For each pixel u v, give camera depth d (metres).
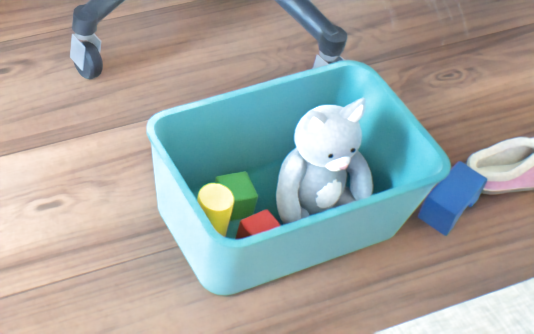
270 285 1.253
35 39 1.525
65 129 1.405
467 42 1.596
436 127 1.463
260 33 1.573
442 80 1.532
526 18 1.648
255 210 1.326
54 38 1.530
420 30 1.607
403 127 1.298
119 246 1.276
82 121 1.418
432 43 1.588
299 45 1.561
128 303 1.220
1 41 1.516
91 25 1.422
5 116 1.413
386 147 1.329
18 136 1.390
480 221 1.349
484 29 1.621
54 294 1.221
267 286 1.252
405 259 1.297
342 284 1.263
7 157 1.362
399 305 1.248
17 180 1.337
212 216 1.226
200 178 1.342
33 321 1.193
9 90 1.448
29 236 1.276
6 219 1.292
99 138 1.398
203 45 1.544
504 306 1.255
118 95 1.458
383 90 1.323
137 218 1.309
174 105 1.453
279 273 1.244
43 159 1.365
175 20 1.579
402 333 1.217
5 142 1.380
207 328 1.205
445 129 1.461
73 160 1.368
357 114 1.244
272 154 1.376
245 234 1.260
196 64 1.515
